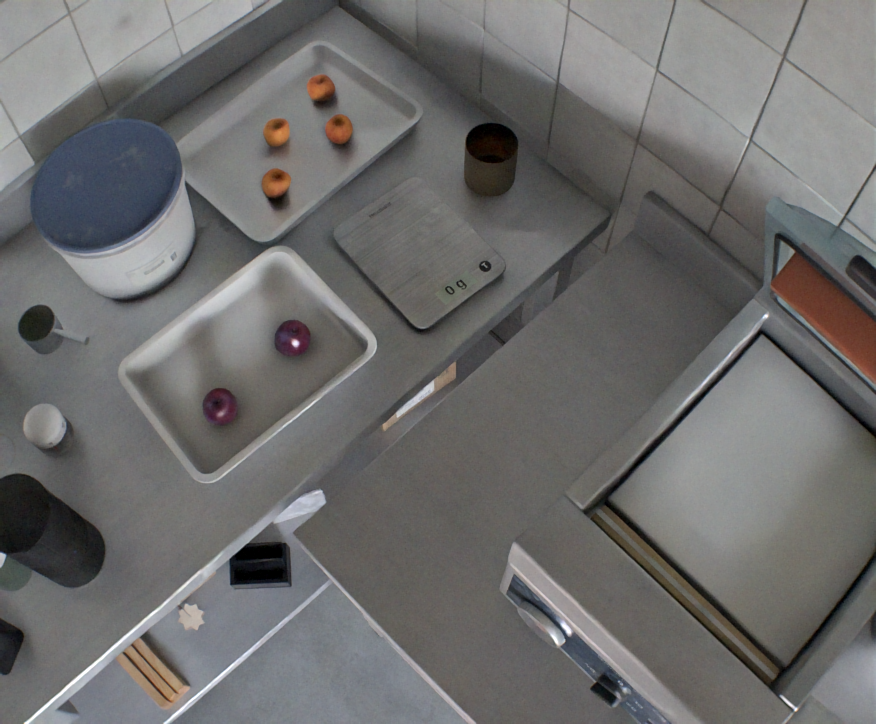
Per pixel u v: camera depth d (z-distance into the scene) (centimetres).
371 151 137.8
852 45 82.4
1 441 122.0
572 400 124.7
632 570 87.8
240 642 174.2
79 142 123.8
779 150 102.5
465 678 109.1
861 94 86.0
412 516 118.0
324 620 195.8
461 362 200.0
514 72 135.2
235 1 140.9
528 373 126.5
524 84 135.5
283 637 194.1
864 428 98.0
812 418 98.6
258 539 183.3
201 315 127.7
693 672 83.3
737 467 96.3
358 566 115.2
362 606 113.0
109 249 116.3
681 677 83.2
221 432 122.4
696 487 95.4
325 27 155.1
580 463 120.9
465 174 138.2
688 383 96.3
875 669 107.7
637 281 132.6
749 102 101.0
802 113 95.2
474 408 124.3
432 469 120.7
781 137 100.7
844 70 85.6
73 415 123.8
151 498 118.8
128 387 121.3
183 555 115.5
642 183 129.9
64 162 122.3
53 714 113.4
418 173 140.8
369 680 190.2
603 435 122.6
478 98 148.6
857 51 82.4
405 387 125.6
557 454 121.5
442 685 108.7
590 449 121.8
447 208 135.8
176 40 138.0
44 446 117.1
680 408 95.3
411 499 119.0
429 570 115.0
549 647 110.6
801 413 98.9
